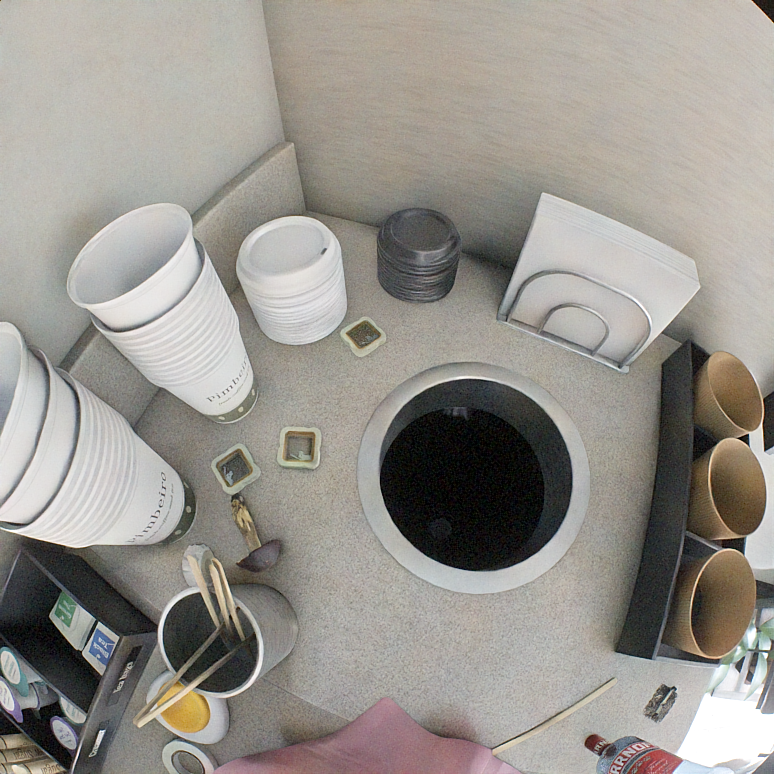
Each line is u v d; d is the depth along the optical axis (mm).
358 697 207
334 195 417
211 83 239
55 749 119
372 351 341
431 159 326
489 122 268
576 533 257
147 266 212
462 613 236
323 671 217
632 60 163
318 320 326
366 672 217
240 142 310
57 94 129
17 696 127
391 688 210
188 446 299
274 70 290
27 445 106
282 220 309
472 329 351
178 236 199
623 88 186
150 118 208
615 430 299
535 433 339
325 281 299
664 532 227
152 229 195
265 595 212
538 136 259
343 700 206
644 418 303
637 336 289
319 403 317
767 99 108
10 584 168
